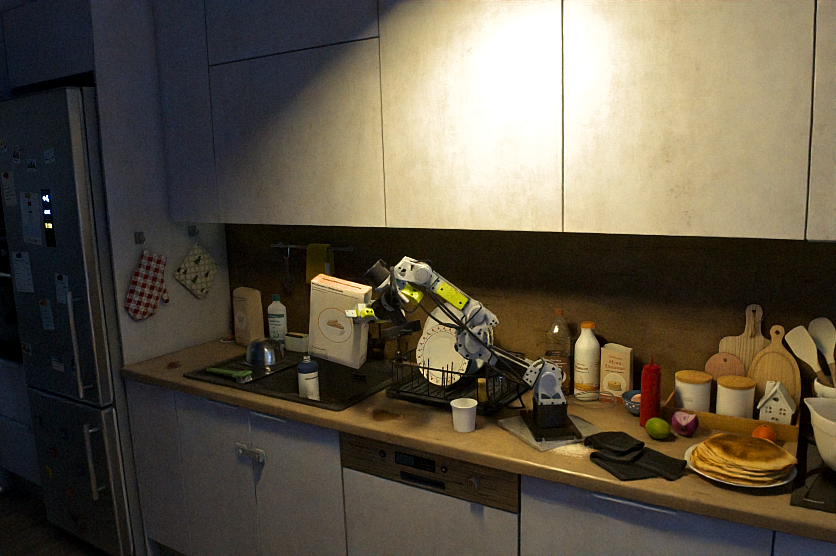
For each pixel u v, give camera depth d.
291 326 2.853
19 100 2.522
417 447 1.833
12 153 2.611
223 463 2.349
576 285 2.131
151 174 2.641
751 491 1.454
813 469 1.532
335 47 2.135
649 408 1.819
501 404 2.003
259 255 2.891
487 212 1.934
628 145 1.686
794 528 1.332
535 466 1.642
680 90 1.597
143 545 2.735
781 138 1.494
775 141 1.502
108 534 2.670
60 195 2.458
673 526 1.495
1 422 3.311
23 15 2.621
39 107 2.449
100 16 2.401
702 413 1.816
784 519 1.341
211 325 2.955
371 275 1.749
